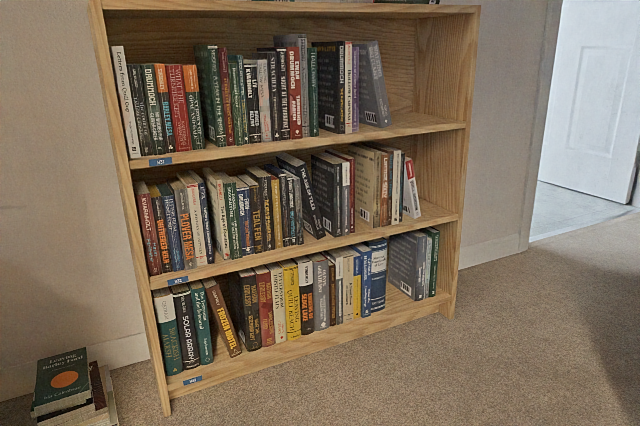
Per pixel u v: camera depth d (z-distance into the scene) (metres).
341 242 1.192
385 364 1.275
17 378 1.176
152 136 0.929
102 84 0.933
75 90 1.054
